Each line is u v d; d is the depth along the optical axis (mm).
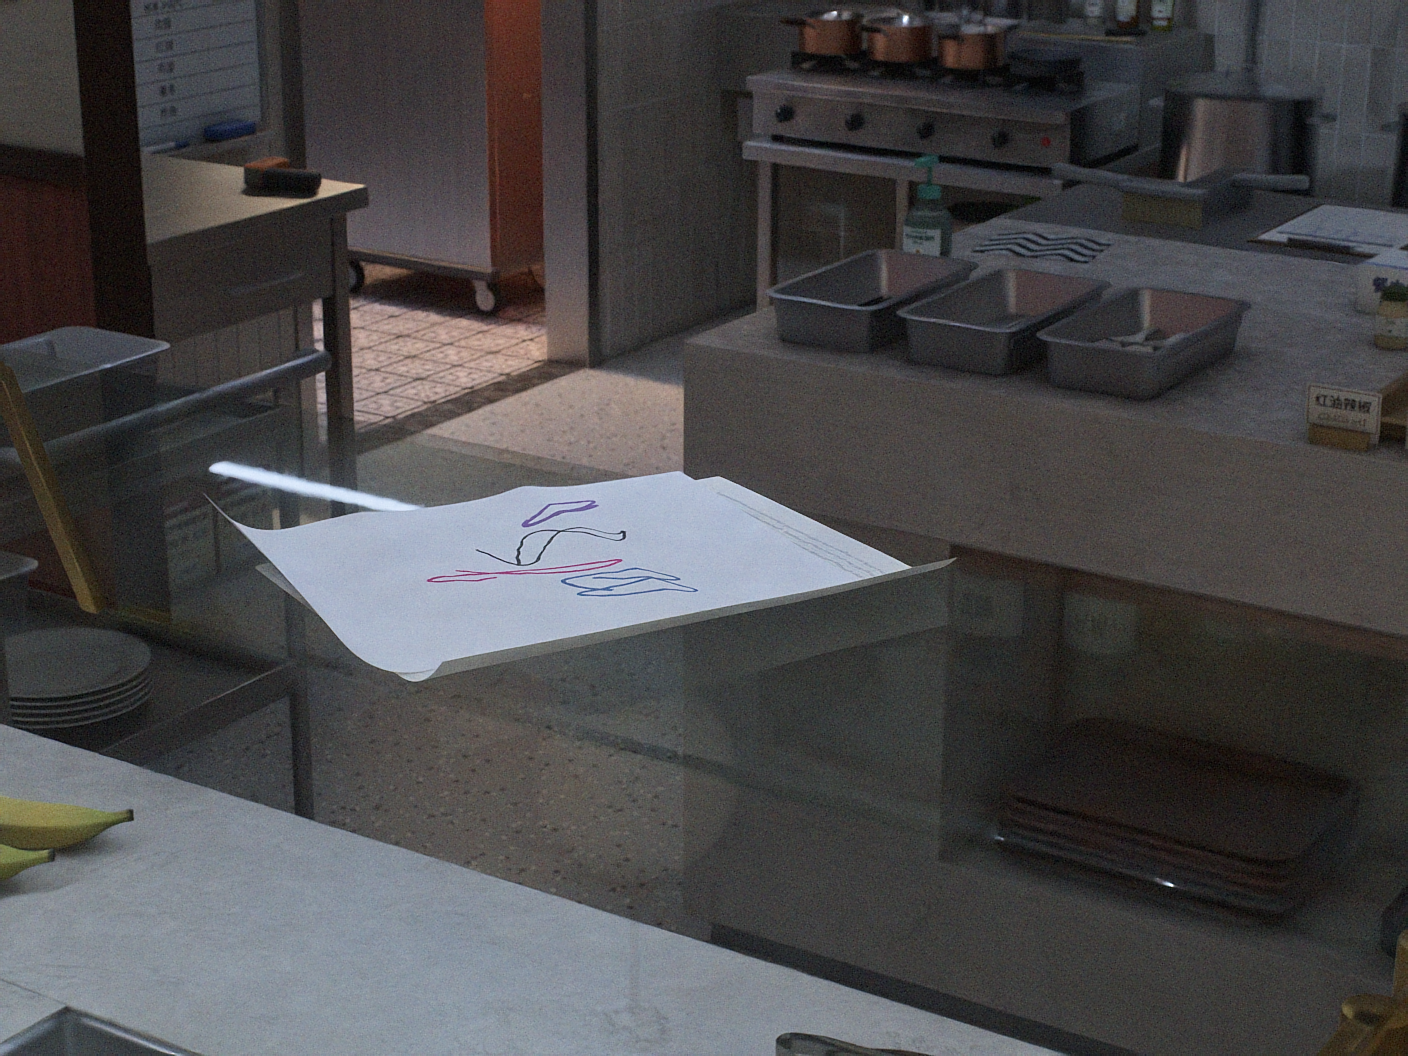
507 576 1284
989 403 3263
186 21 5254
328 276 4685
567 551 1315
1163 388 3252
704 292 7123
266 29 5470
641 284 6850
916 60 6231
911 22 6341
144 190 4639
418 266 7178
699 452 3528
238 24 5381
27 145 4073
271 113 5529
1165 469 3155
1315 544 3075
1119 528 3211
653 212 6836
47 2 3965
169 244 4289
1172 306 3489
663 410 6343
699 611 1191
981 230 4133
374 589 1265
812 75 6294
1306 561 3088
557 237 6637
